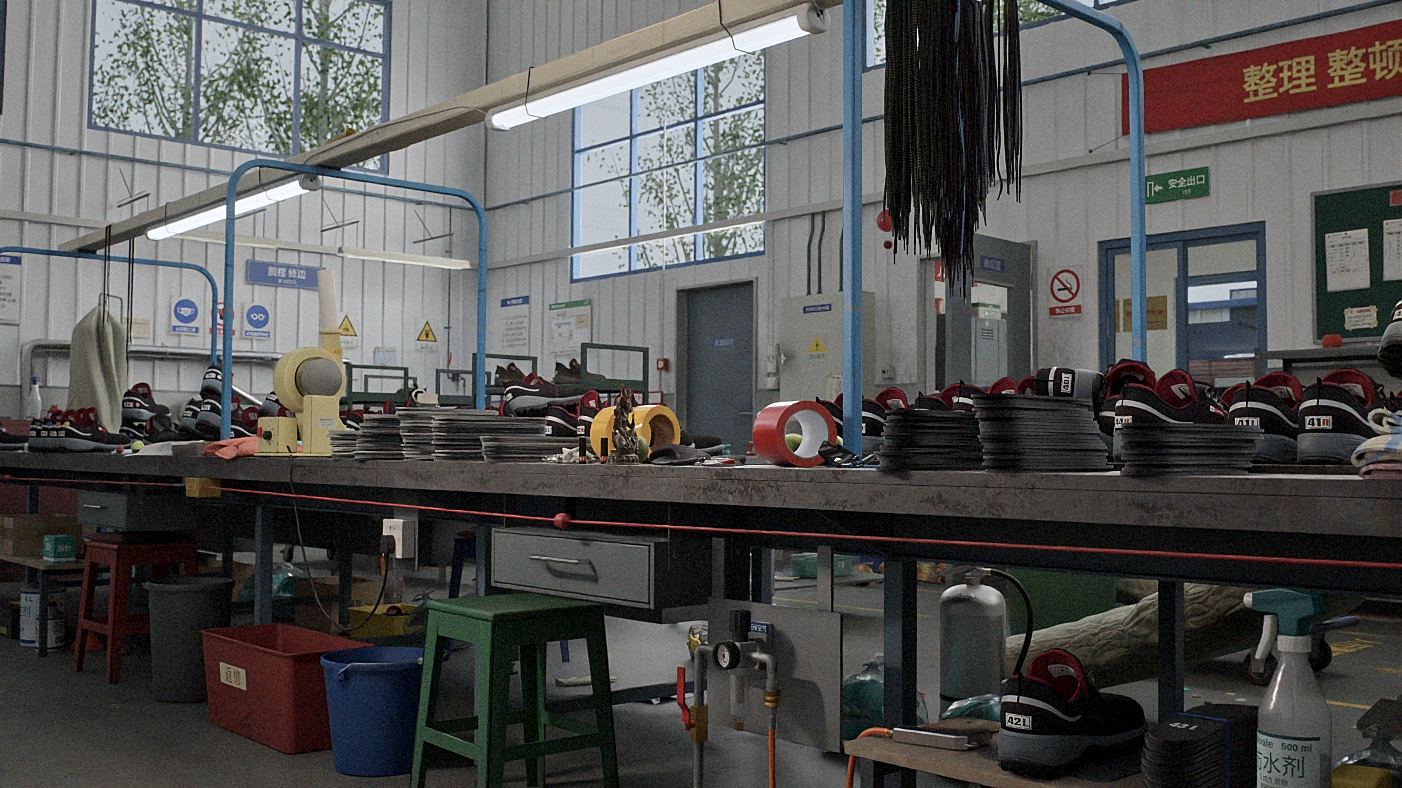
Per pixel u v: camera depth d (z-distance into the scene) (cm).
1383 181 639.7
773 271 945.9
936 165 228.9
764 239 961.7
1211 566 178.6
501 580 257.7
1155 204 730.6
